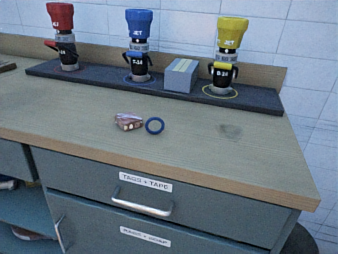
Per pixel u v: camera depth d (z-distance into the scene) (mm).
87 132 559
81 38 976
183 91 745
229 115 678
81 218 676
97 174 556
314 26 732
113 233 668
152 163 483
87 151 520
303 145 938
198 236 569
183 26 840
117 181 549
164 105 713
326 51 756
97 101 711
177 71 718
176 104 724
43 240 1095
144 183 525
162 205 547
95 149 510
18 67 949
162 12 836
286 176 461
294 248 1049
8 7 999
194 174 466
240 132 598
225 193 474
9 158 626
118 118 583
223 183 457
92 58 986
